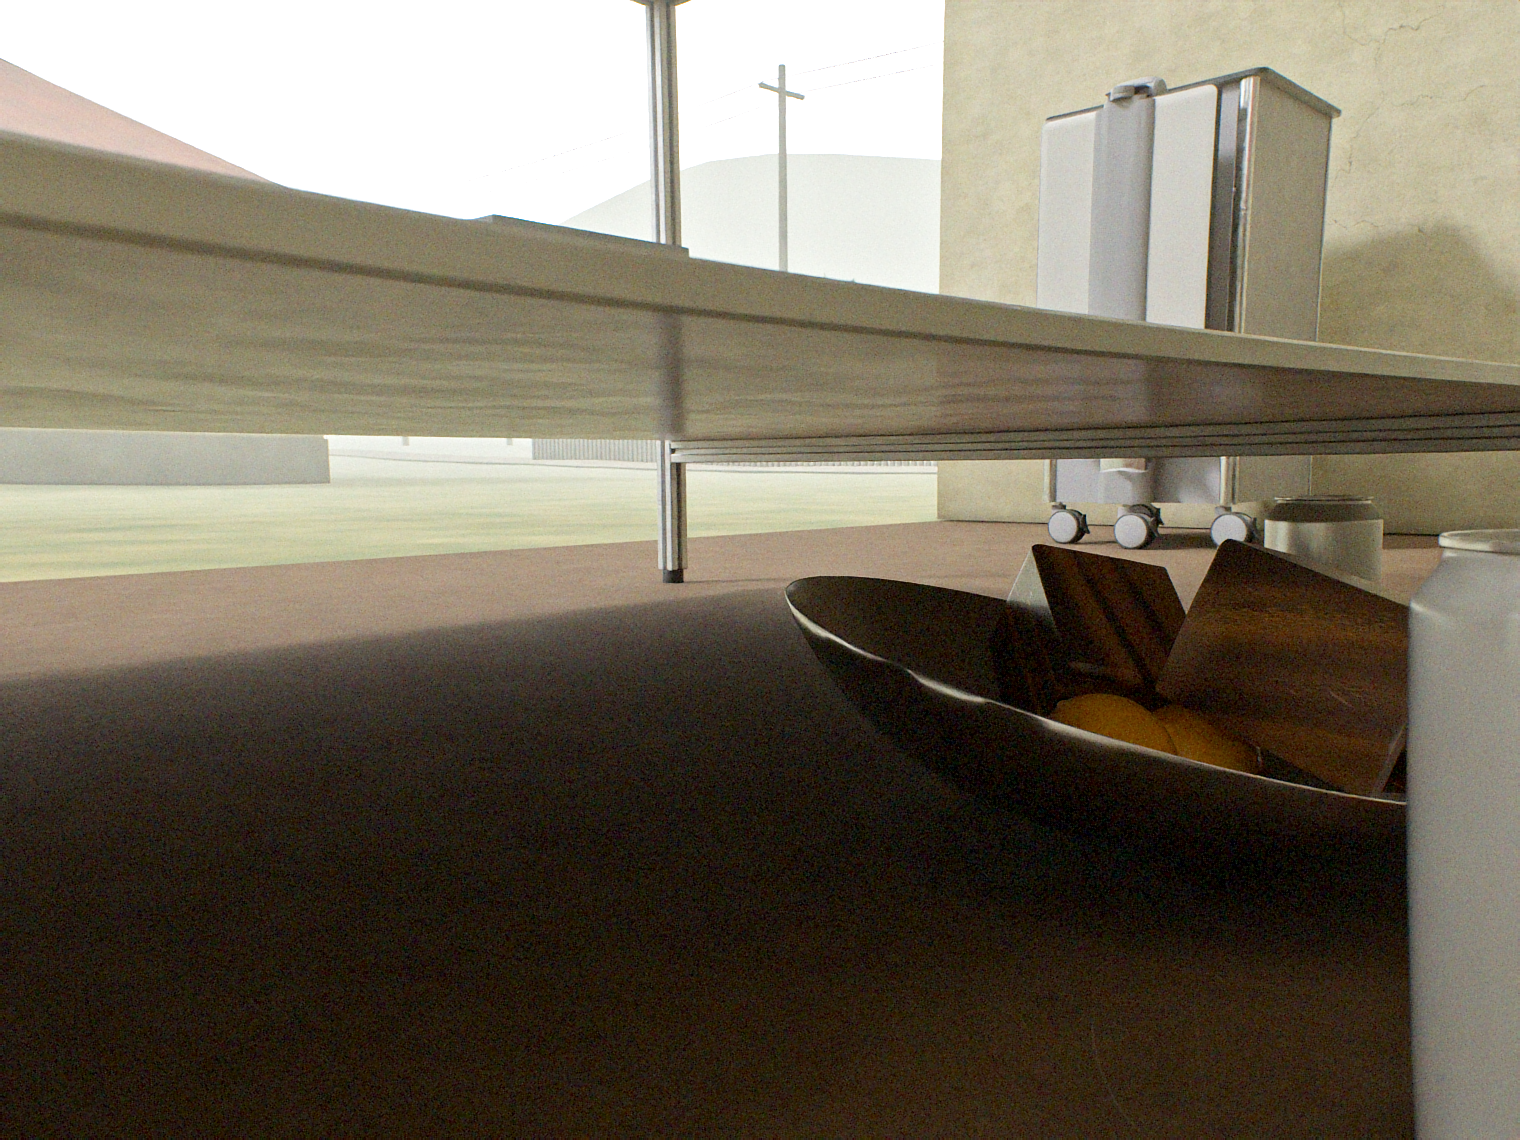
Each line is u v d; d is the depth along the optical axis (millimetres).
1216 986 452
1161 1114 368
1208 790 458
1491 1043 293
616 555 2451
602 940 491
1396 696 498
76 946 510
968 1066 391
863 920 508
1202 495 2467
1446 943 301
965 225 3578
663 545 1890
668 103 1841
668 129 1833
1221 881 558
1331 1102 378
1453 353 2746
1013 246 3470
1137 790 467
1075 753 464
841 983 449
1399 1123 370
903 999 436
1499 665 284
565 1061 397
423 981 459
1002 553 2417
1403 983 461
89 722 933
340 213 203
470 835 629
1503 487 2699
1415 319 2791
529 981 456
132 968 485
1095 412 872
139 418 938
